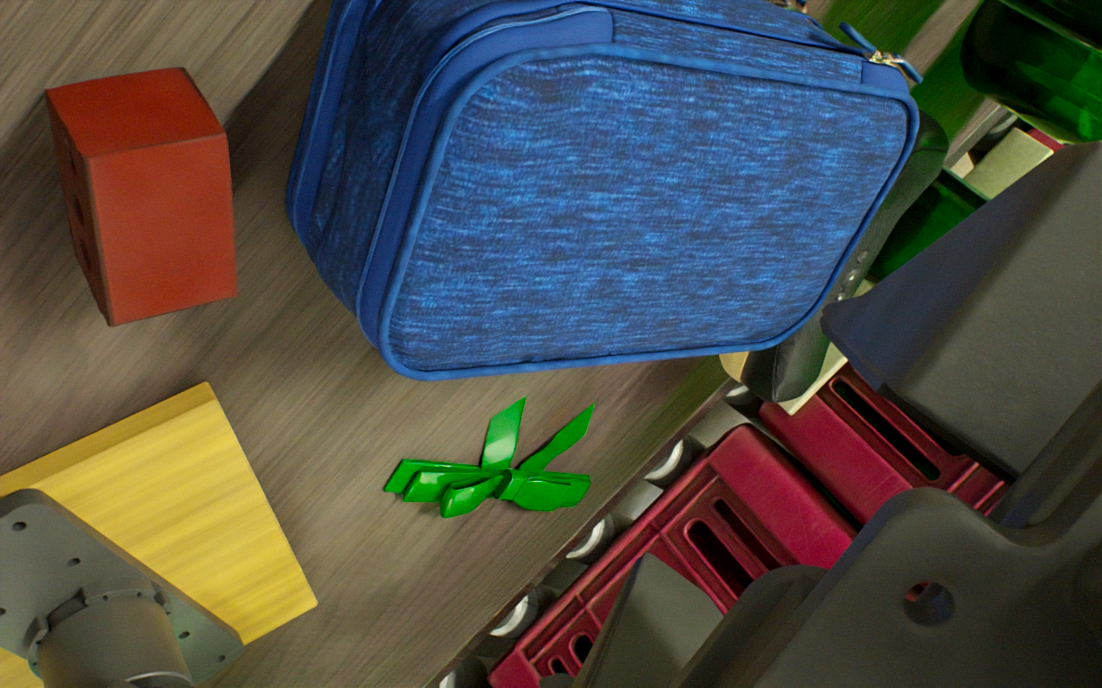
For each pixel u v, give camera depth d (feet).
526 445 2.264
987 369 0.226
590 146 1.297
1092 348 0.221
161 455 1.639
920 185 1.954
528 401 2.167
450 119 1.168
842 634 0.181
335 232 1.332
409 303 1.314
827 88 1.517
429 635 2.555
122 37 1.257
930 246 0.315
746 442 2.603
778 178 1.544
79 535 1.607
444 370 1.450
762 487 2.536
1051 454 0.197
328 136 1.400
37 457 1.581
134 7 1.243
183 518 1.754
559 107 1.236
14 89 1.228
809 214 1.652
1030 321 0.222
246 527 1.855
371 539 2.175
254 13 1.327
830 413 2.511
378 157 1.259
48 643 1.649
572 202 1.340
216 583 1.908
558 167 1.288
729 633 0.231
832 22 1.933
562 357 1.581
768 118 1.460
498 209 1.279
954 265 0.262
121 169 1.179
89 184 1.169
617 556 2.701
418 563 2.328
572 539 2.659
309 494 1.977
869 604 0.179
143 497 1.675
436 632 2.564
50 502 1.556
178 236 1.273
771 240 1.640
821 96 1.513
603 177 1.343
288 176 1.507
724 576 2.714
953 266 0.262
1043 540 0.175
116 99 1.242
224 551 1.864
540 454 2.291
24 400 1.505
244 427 1.775
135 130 1.199
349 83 1.316
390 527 2.184
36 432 1.551
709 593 2.526
